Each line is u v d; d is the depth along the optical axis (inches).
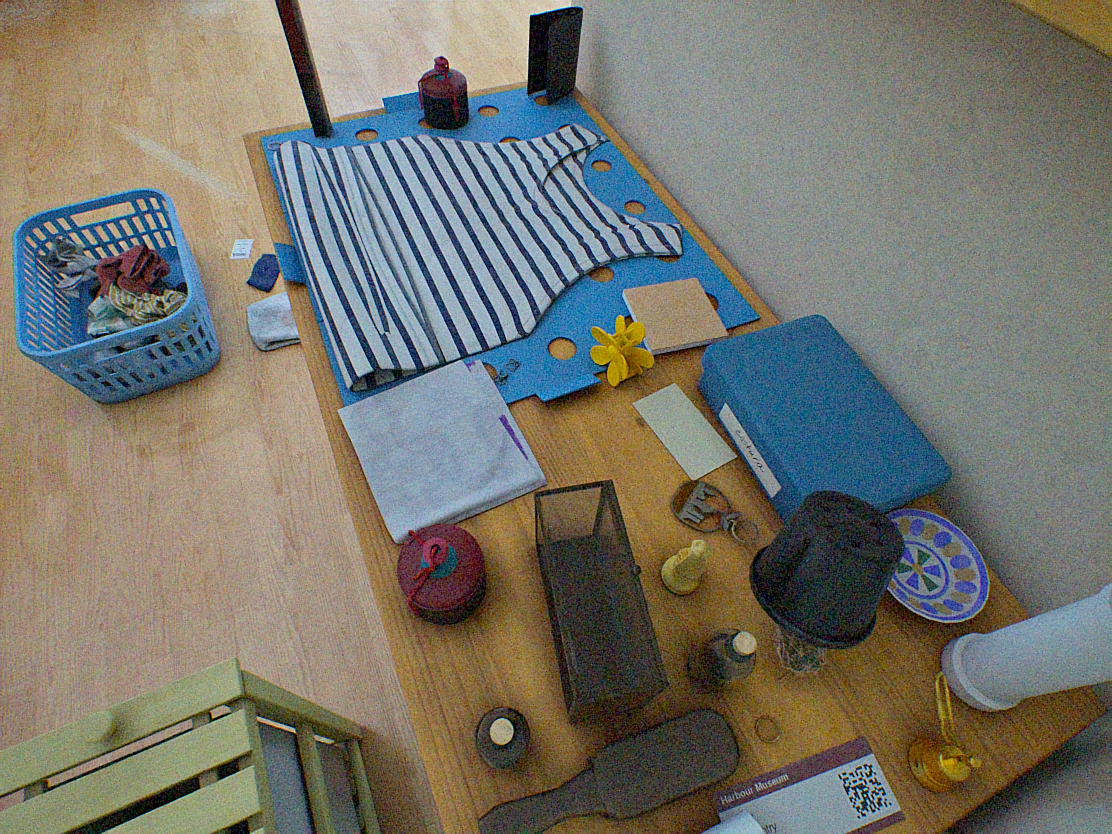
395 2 114.06
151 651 47.90
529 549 21.75
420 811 42.97
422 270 28.98
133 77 94.87
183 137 86.51
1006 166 18.07
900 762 18.49
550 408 25.26
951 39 18.31
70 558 51.69
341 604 50.84
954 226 20.21
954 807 17.88
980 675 18.72
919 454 21.92
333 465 58.15
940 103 19.27
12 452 57.02
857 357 24.34
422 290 28.24
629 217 32.20
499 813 16.10
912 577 21.69
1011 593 22.75
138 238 68.56
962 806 17.90
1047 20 10.66
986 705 18.99
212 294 69.71
